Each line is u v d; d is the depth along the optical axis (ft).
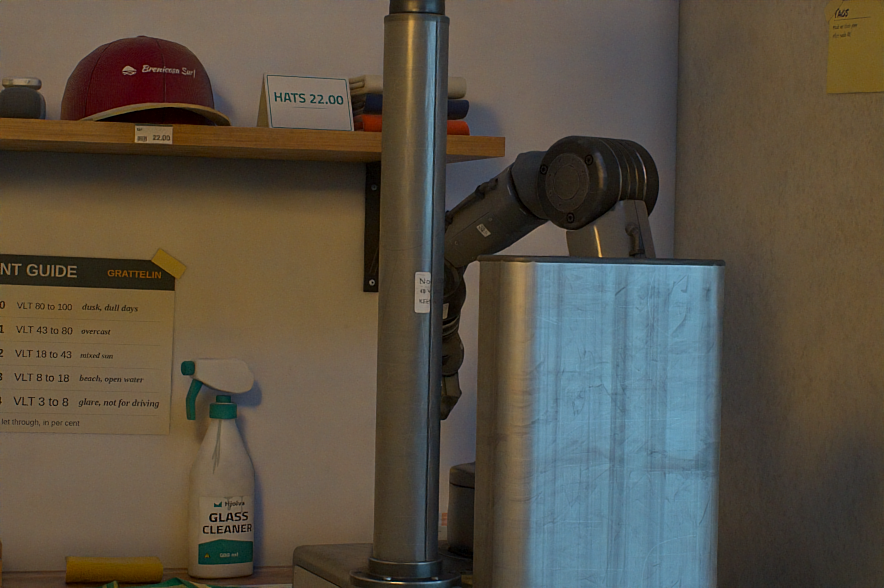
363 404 8.019
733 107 7.858
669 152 8.393
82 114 7.004
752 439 7.642
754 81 7.680
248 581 7.514
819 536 7.101
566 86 8.252
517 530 5.043
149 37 7.107
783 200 7.426
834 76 7.045
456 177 8.118
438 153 5.121
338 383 7.987
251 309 7.878
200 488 7.537
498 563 5.069
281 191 7.906
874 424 6.739
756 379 7.619
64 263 7.653
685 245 8.284
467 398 8.148
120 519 7.738
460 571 5.369
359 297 8.007
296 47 7.914
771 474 7.479
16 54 7.591
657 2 8.366
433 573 5.124
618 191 5.984
